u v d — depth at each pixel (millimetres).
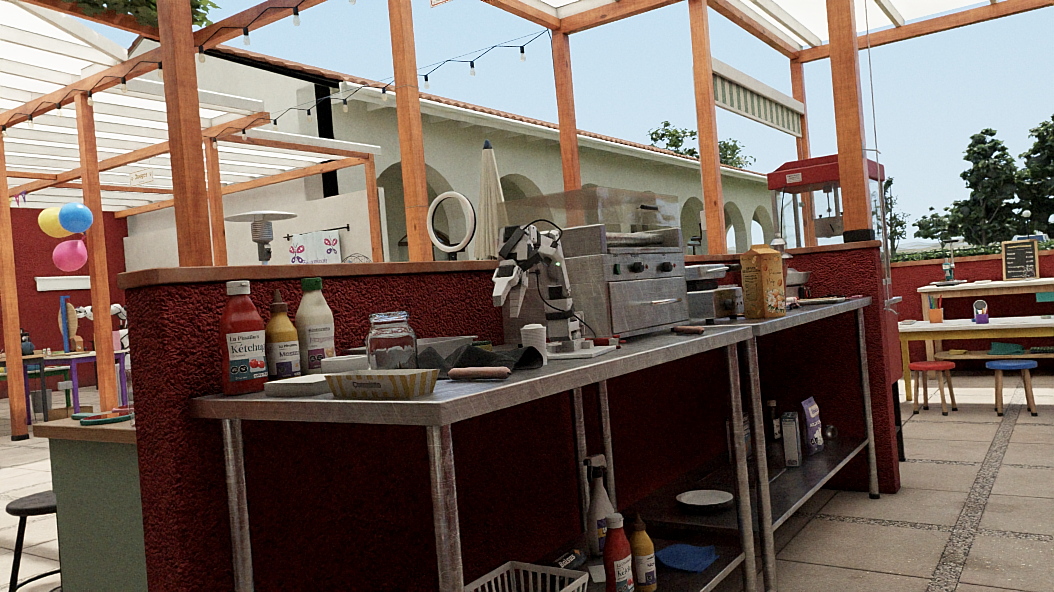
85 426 1665
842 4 3498
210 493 1484
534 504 2331
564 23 6083
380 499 1832
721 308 2407
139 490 1590
